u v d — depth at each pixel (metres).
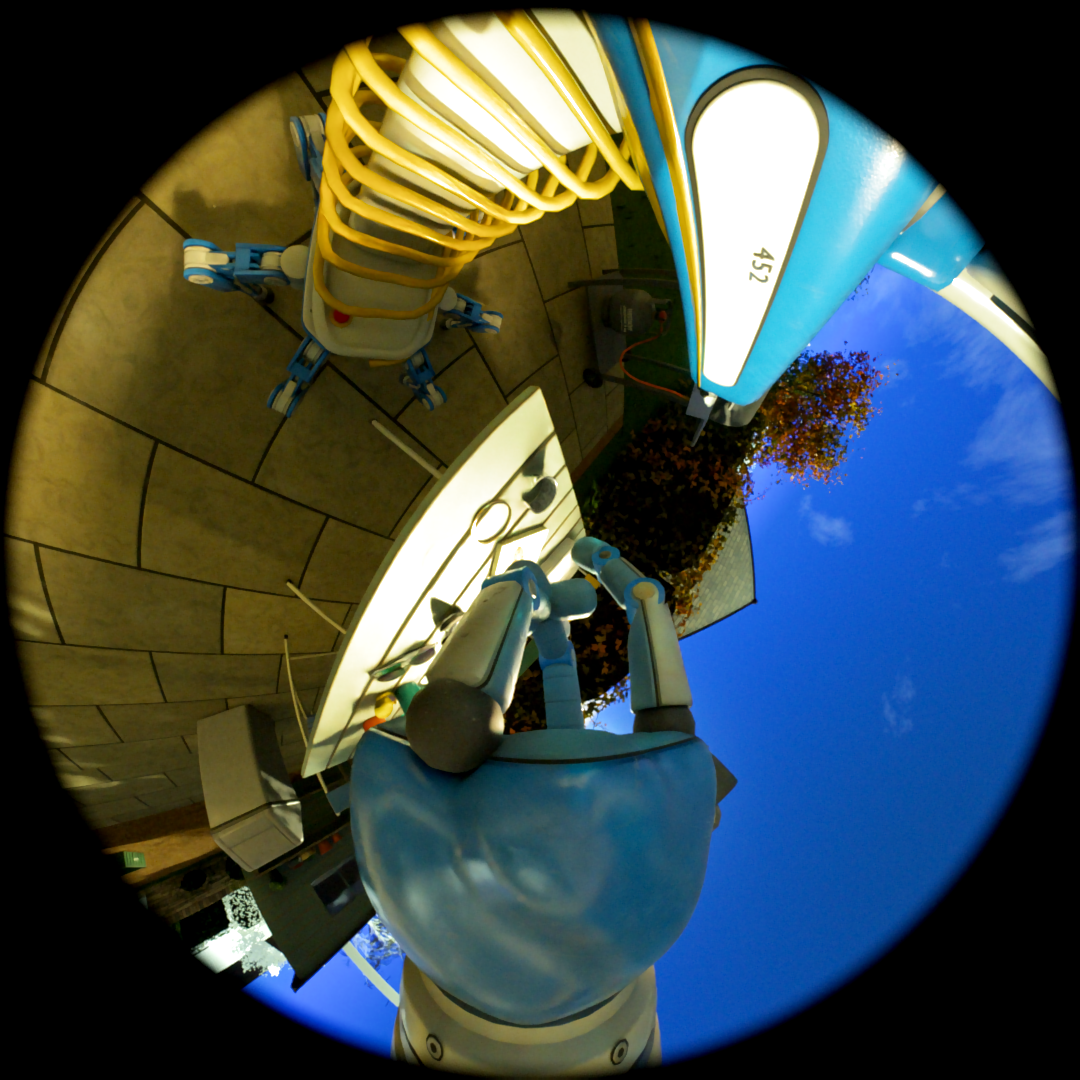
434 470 0.600
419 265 0.173
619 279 0.447
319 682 0.781
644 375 1.678
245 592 0.337
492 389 0.788
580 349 0.945
